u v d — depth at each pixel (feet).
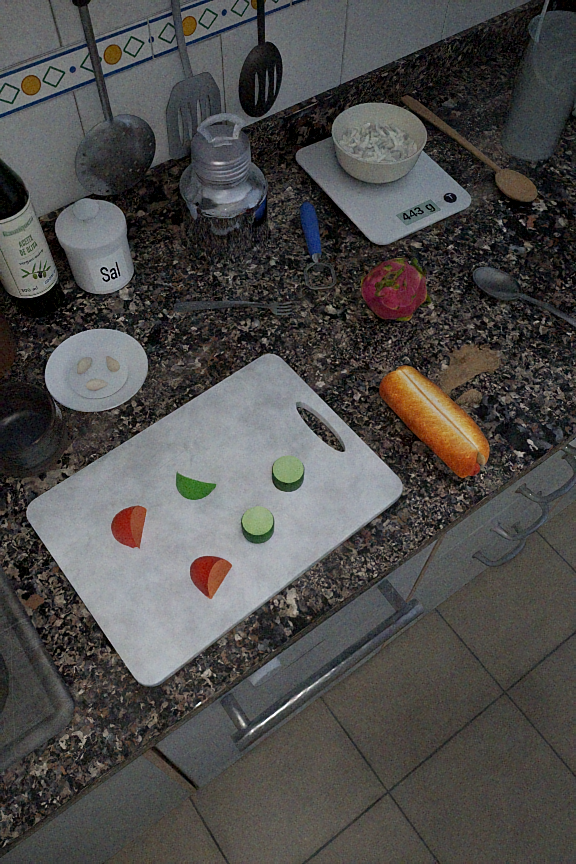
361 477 2.551
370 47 3.396
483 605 5.377
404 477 2.594
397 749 4.858
